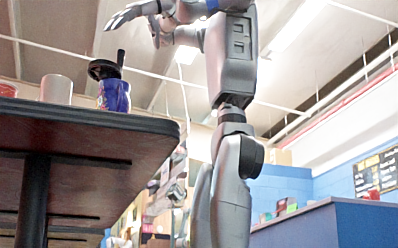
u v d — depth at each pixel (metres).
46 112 1.086
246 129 1.259
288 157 8.936
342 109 7.321
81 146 1.258
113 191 1.725
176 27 1.435
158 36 1.394
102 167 1.408
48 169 1.314
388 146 6.799
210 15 1.221
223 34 1.306
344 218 3.127
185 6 1.185
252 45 1.309
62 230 2.632
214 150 1.271
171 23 1.420
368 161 7.188
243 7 1.297
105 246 13.782
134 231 9.705
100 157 1.346
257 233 4.281
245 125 1.264
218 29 1.323
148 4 1.336
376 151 7.047
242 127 1.258
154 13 1.406
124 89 1.277
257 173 1.147
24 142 1.234
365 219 3.178
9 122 1.104
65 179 1.577
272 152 8.992
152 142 1.221
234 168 1.110
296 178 8.638
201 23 6.951
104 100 1.244
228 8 1.321
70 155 1.332
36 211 1.255
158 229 9.319
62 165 1.425
